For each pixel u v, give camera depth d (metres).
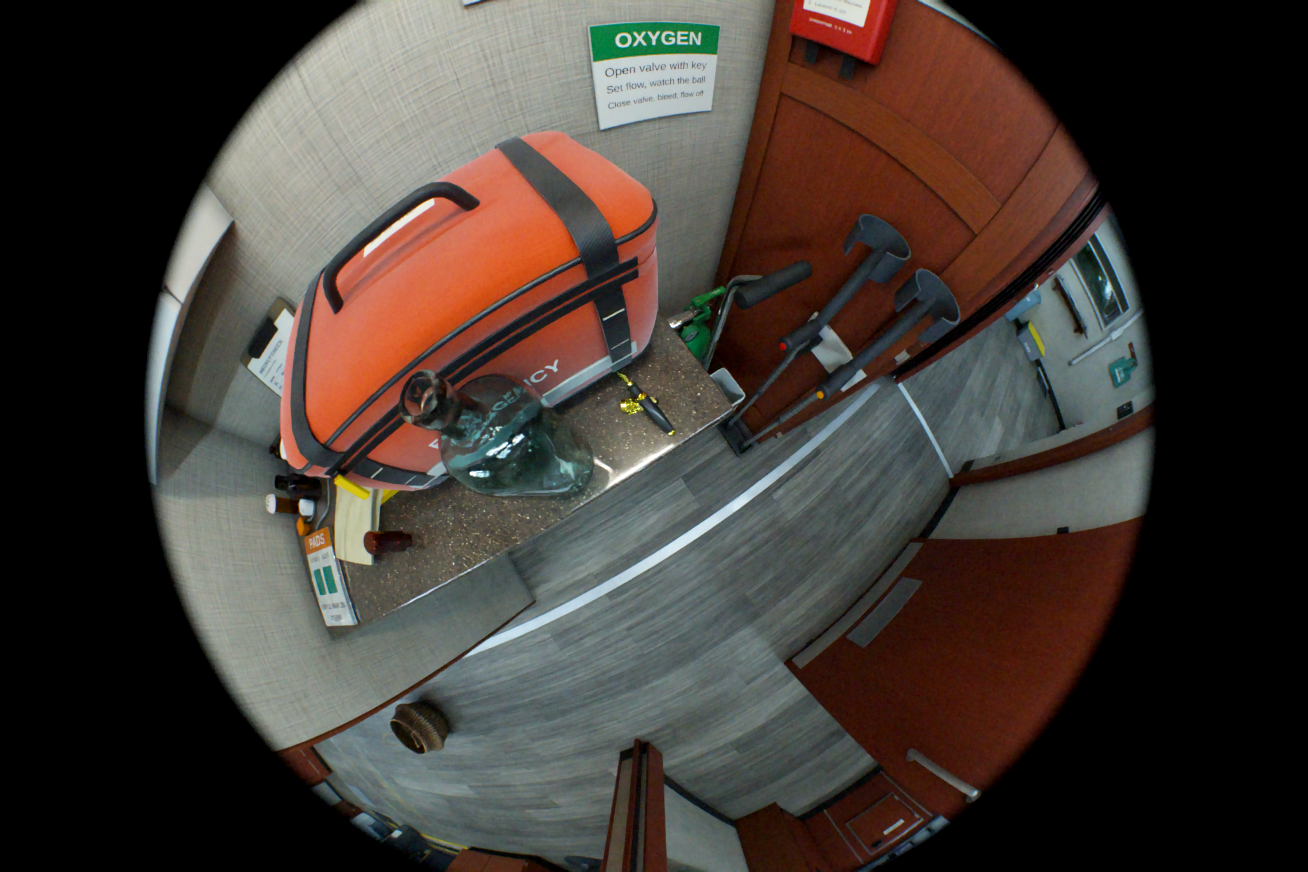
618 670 1.046
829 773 0.713
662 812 0.463
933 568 0.843
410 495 0.331
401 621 0.459
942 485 1.242
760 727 0.915
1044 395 1.406
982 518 0.810
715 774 0.812
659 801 0.526
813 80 0.236
